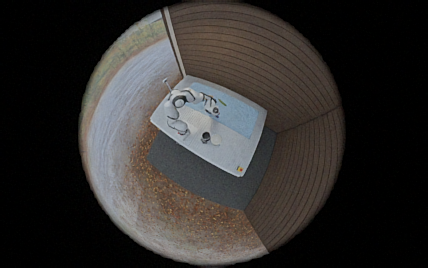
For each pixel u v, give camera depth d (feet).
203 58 3.319
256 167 5.534
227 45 2.177
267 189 4.024
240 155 3.523
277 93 3.121
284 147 4.541
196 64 3.897
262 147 5.935
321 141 1.549
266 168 5.477
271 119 5.196
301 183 1.878
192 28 1.594
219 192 5.073
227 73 3.765
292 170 2.923
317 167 1.367
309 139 2.441
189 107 4.124
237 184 5.225
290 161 3.412
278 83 2.609
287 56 1.268
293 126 4.129
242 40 1.697
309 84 1.400
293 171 2.813
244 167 3.378
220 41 2.079
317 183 0.990
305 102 2.193
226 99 4.260
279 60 1.649
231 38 1.782
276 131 6.037
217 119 3.950
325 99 1.042
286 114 3.821
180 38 2.197
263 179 5.104
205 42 2.306
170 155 5.751
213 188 5.163
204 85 4.533
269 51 1.578
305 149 2.555
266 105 4.373
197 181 5.295
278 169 4.149
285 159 3.939
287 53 1.164
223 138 3.720
